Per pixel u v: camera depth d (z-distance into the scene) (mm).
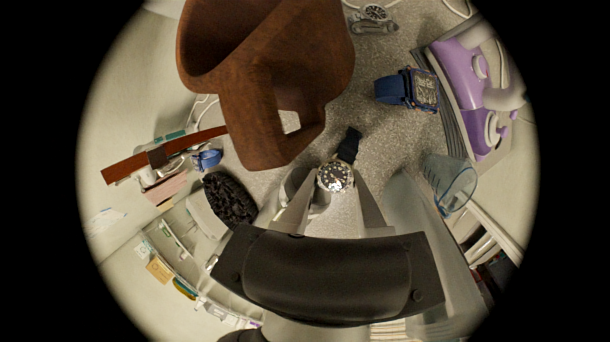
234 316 640
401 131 153
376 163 188
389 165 182
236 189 286
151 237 480
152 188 271
